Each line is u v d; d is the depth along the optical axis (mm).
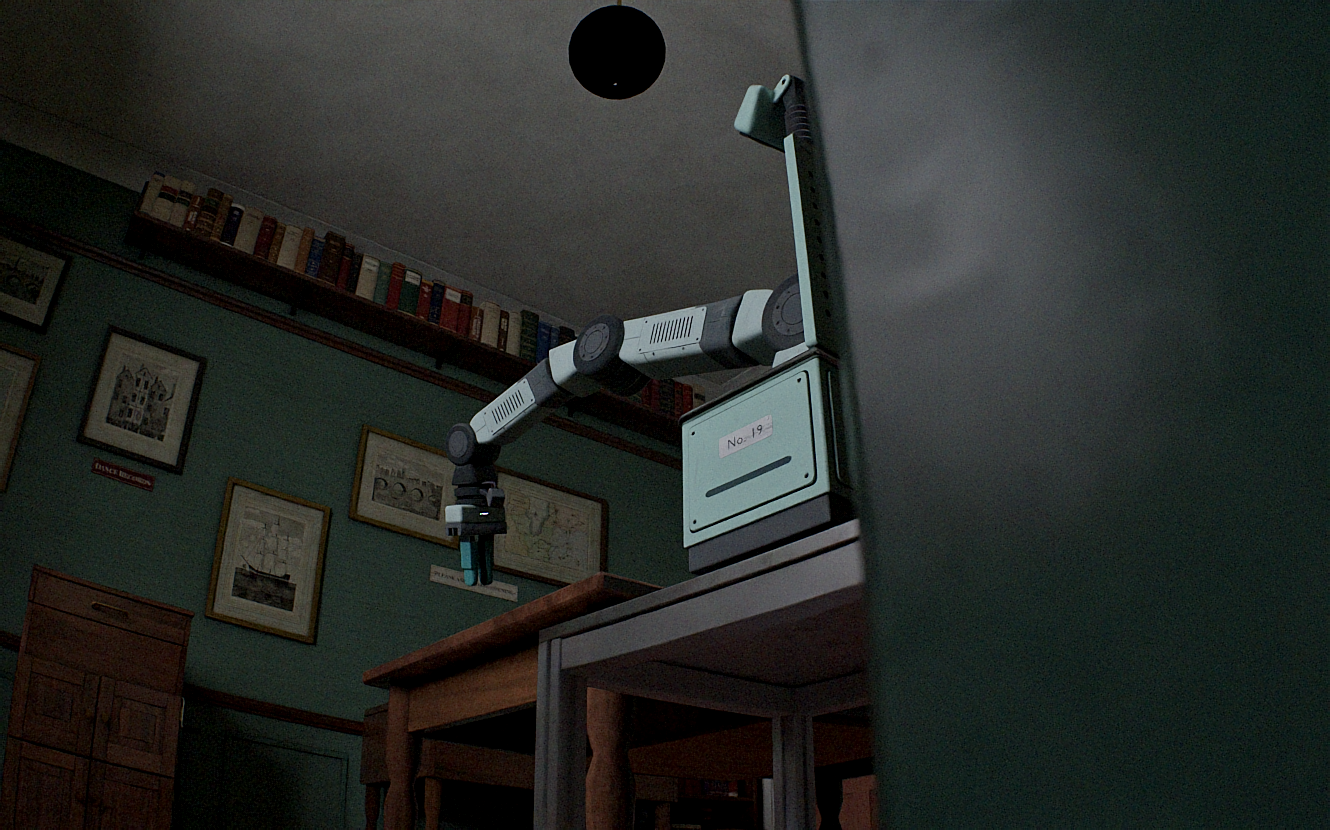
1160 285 90
